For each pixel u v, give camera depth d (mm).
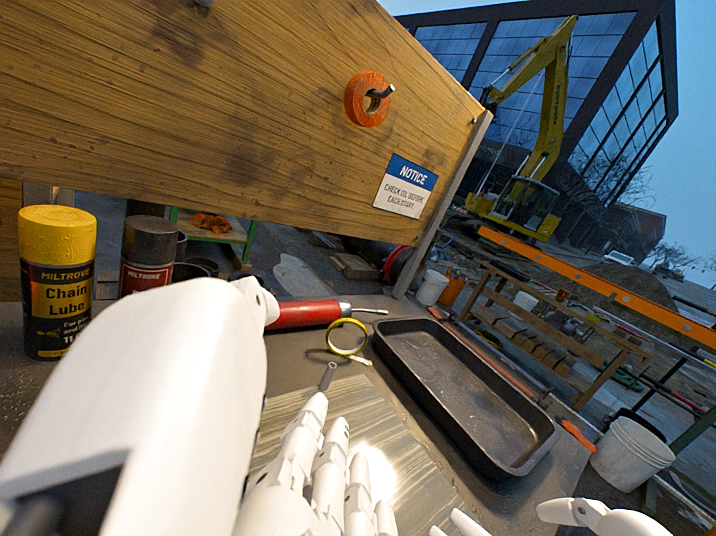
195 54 396
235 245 2713
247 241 2400
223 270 2400
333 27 478
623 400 3128
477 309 3269
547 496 483
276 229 3857
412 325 804
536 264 13697
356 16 490
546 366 2562
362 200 704
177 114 417
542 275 9550
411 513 373
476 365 736
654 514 1753
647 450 1717
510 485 475
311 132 545
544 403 1893
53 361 371
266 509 63
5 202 490
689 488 2132
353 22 492
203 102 428
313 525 65
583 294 7675
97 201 2649
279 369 511
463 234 13315
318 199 629
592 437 1883
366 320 789
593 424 2434
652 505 1744
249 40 423
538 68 10021
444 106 705
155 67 380
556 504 176
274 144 517
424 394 557
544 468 539
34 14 307
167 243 393
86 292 365
